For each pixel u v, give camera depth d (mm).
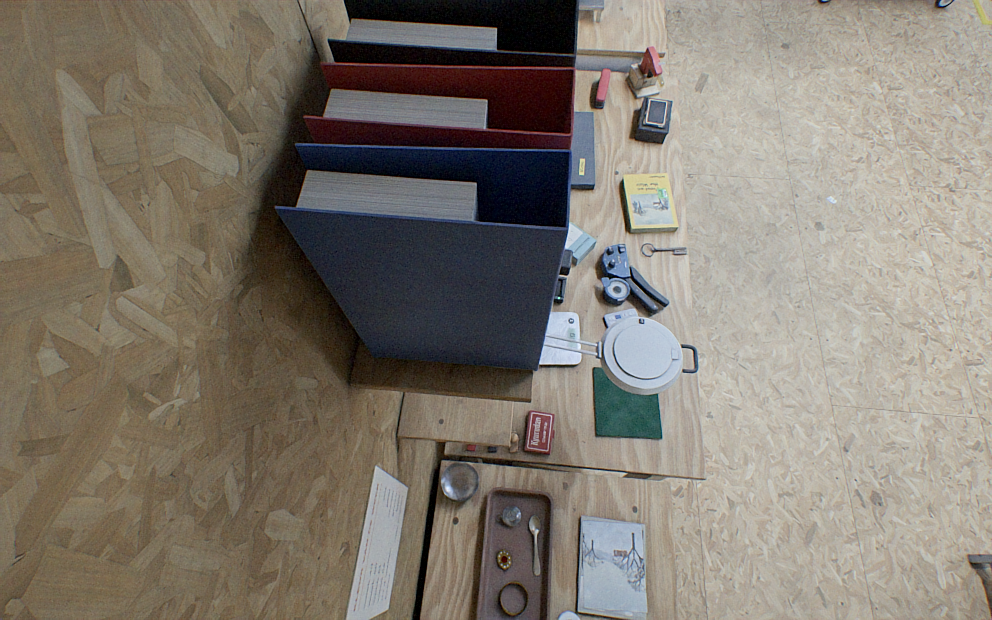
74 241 230
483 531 1314
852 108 2949
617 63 1990
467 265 397
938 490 2091
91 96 233
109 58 241
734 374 2298
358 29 442
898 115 2923
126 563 278
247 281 372
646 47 1939
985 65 3077
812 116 2928
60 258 224
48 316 220
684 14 3296
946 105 2949
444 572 1277
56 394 227
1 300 200
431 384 608
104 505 259
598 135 1869
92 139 235
